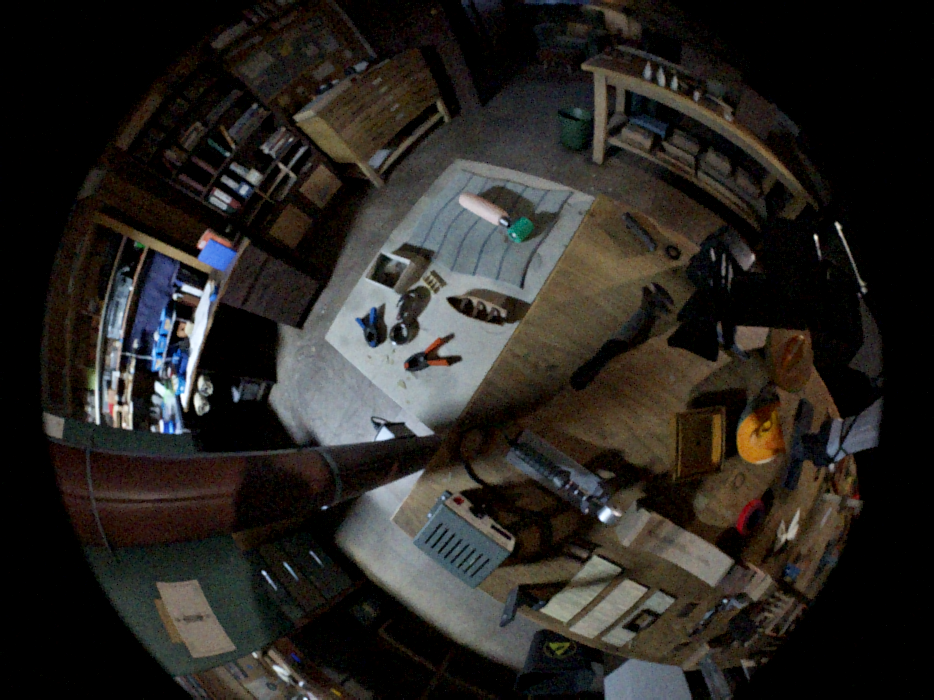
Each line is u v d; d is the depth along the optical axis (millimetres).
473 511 379
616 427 372
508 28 1418
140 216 551
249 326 2007
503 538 351
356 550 1334
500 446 424
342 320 595
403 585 1211
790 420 230
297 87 934
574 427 394
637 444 356
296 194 1468
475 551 336
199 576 107
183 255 923
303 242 1787
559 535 368
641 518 285
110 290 455
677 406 342
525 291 473
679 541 282
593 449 378
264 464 241
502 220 480
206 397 1218
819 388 185
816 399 189
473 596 1092
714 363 326
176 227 918
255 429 1717
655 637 240
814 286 62
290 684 376
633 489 345
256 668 398
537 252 477
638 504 319
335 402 1525
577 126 1092
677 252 368
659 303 370
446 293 520
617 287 403
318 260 1816
